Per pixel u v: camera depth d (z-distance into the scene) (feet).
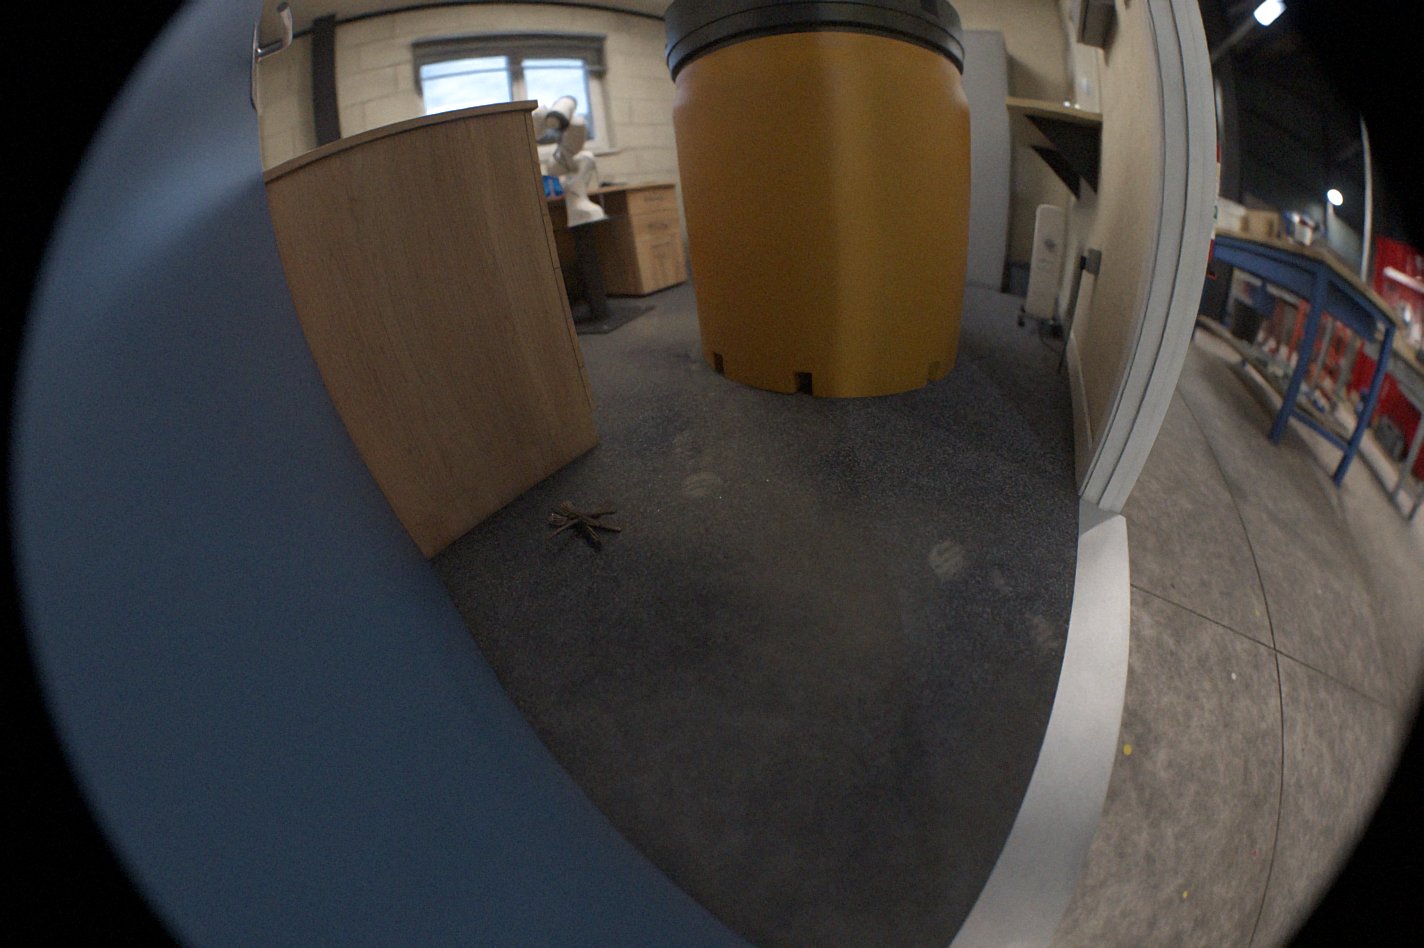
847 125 2.267
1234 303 3.777
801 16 1.744
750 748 1.474
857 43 1.856
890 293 3.096
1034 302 4.764
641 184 6.760
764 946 0.810
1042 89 4.553
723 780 1.371
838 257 2.941
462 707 0.883
